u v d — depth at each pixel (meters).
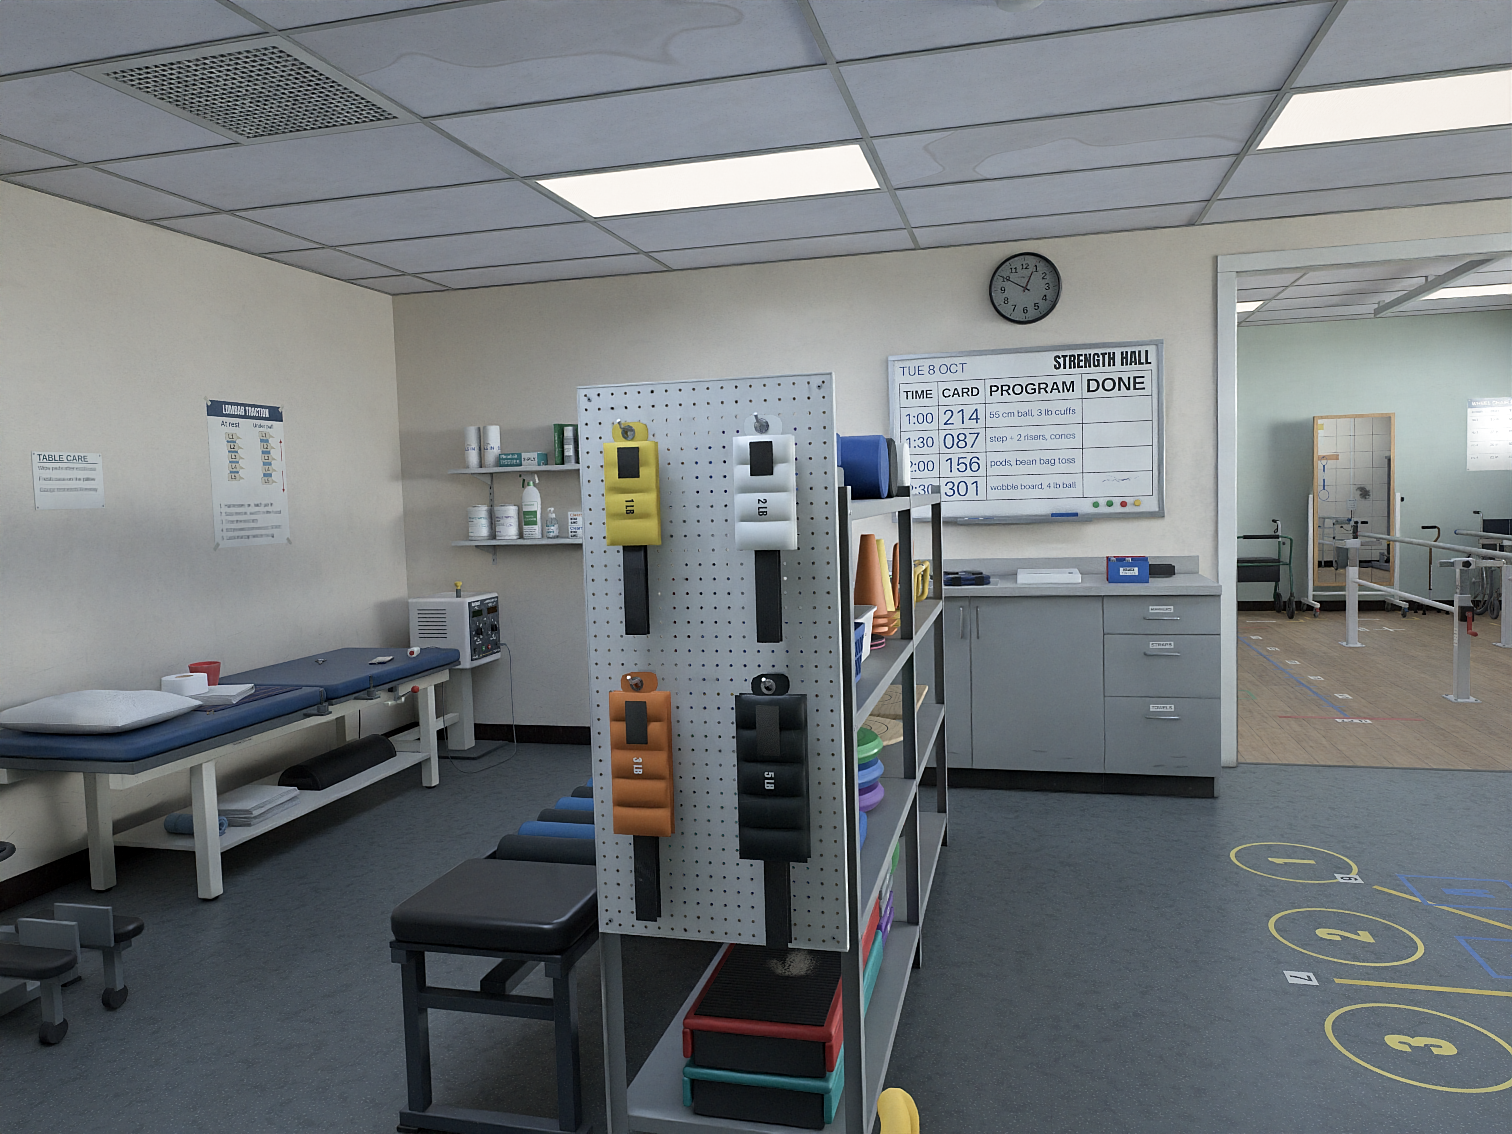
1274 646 8.057
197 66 2.646
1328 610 10.069
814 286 5.073
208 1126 2.221
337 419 5.184
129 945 2.753
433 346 5.603
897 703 3.470
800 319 5.101
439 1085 2.350
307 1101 2.303
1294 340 9.984
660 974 2.861
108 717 3.179
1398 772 4.570
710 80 2.837
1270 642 8.257
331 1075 2.405
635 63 2.722
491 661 5.647
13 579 3.519
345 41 2.541
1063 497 4.829
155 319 4.108
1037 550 4.899
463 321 5.549
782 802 1.775
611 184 3.773
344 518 5.226
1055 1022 2.542
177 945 3.149
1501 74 2.984
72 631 3.733
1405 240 4.436
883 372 5.019
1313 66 2.882
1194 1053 2.386
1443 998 2.600
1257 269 4.574
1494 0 2.511
